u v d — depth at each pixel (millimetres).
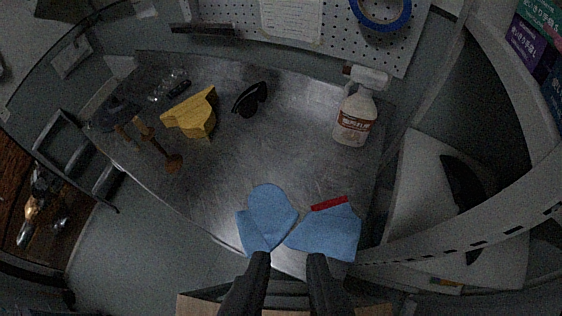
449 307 536
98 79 1000
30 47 428
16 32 281
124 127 607
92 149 1126
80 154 944
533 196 51
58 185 1159
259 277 88
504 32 146
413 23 266
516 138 261
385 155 596
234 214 420
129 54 864
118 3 551
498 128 296
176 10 517
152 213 1309
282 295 830
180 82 695
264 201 439
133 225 1262
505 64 99
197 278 1069
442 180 388
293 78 548
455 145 436
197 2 407
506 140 293
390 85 433
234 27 431
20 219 1234
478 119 330
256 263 102
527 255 188
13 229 1129
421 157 428
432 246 181
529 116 66
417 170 411
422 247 203
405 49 318
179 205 449
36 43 457
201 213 436
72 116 896
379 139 500
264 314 291
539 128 53
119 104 620
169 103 639
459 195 353
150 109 636
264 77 596
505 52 95
